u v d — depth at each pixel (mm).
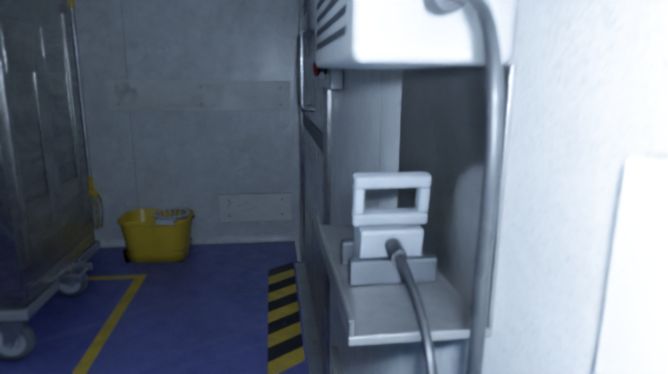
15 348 1795
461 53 323
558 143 287
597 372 226
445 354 485
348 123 1065
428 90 502
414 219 458
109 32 2765
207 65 2875
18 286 1678
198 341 1956
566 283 282
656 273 190
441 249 473
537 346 314
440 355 500
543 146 303
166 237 2718
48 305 2247
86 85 2812
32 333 1799
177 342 1947
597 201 253
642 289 197
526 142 323
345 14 342
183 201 3037
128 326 2067
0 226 1626
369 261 444
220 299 2324
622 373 209
